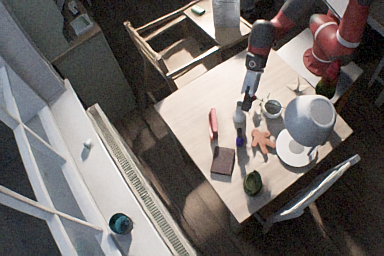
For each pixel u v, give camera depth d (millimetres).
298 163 1216
